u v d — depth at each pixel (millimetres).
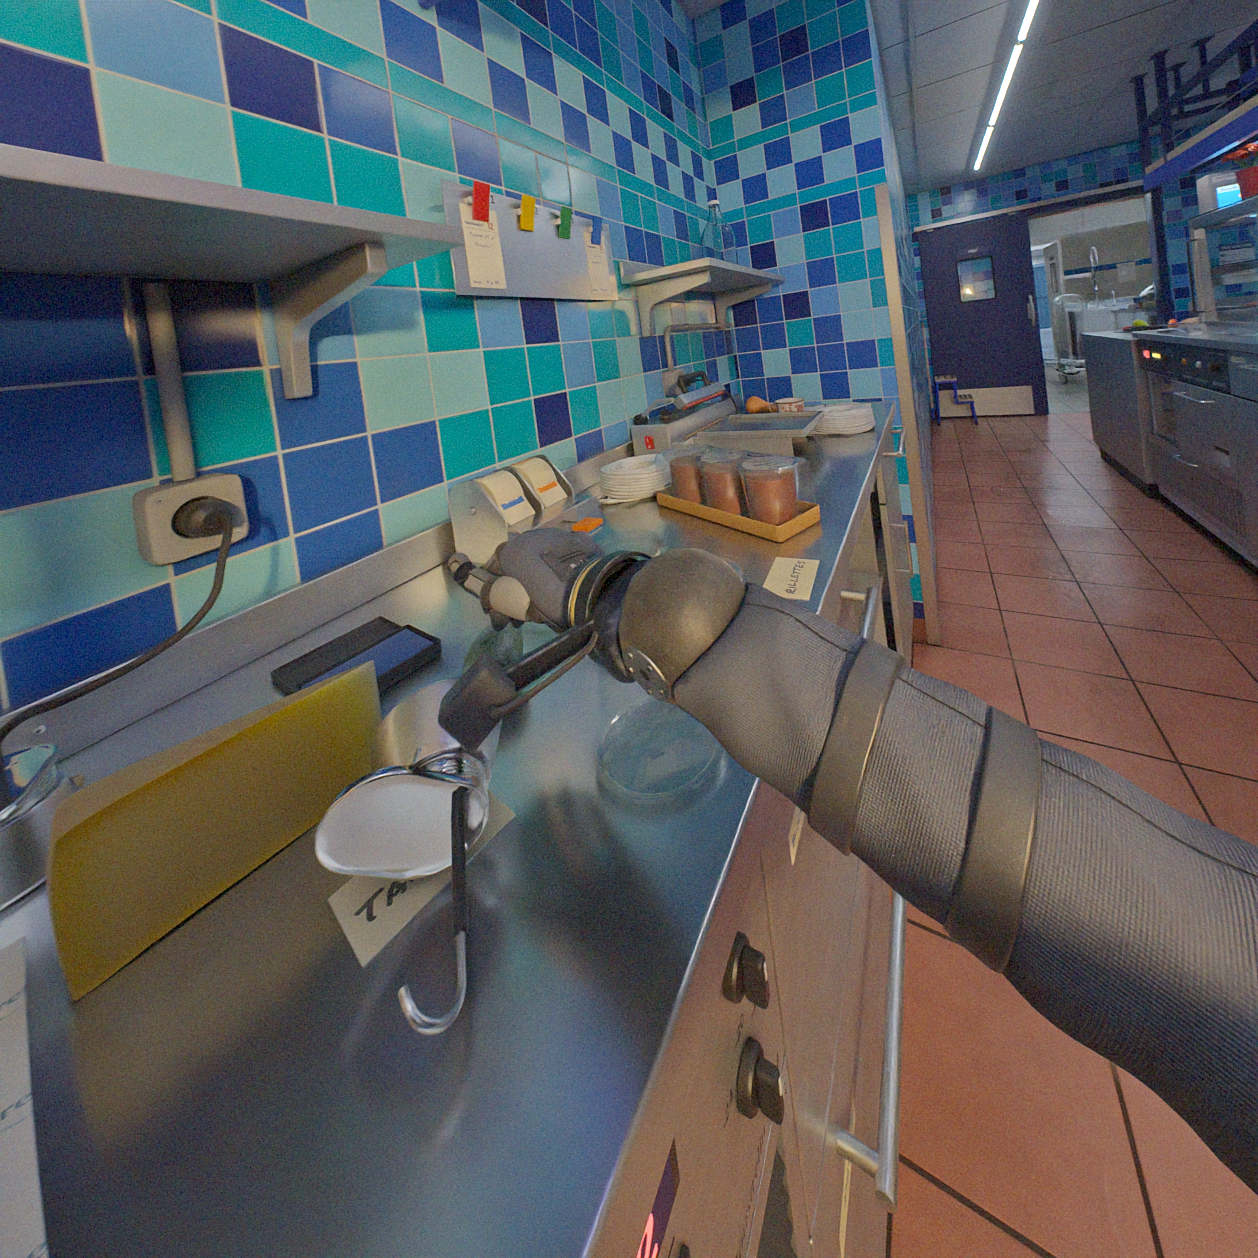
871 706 174
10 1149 191
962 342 5067
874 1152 419
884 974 670
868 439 1163
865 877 628
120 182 308
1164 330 2297
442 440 781
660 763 333
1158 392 2475
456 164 861
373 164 727
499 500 702
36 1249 168
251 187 590
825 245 1759
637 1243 173
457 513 728
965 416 5110
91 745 428
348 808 245
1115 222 7556
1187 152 2541
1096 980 126
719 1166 259
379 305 714
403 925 254
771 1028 334
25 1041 226
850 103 1678
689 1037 214
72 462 447
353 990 230
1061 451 3599
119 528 468
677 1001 212
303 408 615
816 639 202
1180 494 2268
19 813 307
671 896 252
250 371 571
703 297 1763
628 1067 194
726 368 1889
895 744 165
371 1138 184
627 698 400
